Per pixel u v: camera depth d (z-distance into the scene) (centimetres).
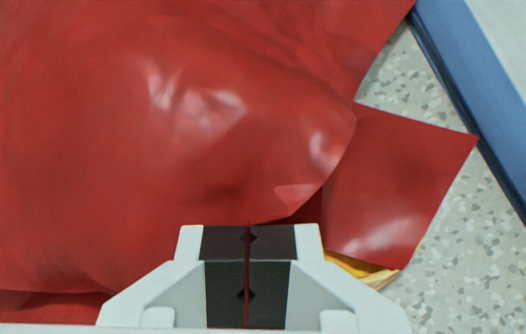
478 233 17.2
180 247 10.7
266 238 10.6
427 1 18.6
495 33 17.8
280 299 10.6
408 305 17.1
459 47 18.0
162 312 8.8
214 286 10.6
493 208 17.2
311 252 10.0
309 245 10.2
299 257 10.0
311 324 9.9
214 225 11.5
